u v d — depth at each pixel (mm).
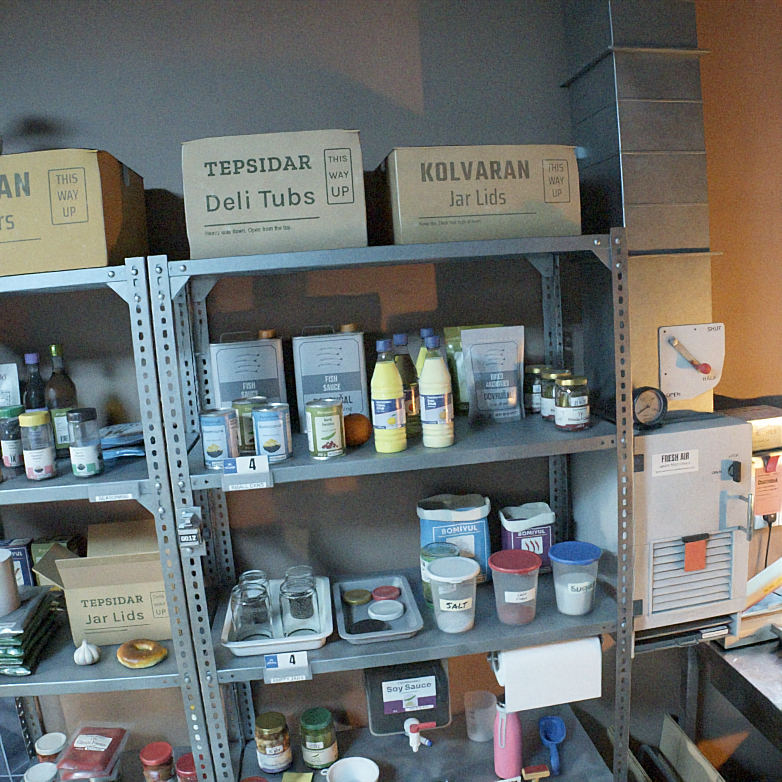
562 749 1733
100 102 1638
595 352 1764
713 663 1787
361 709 1914
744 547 1557
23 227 1219
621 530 1446
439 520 1668
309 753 1713
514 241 1346
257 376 1614
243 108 1685
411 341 1807
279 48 1678
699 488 1522
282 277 1747
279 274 1745
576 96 1717
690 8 1493
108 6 1611
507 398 1597
